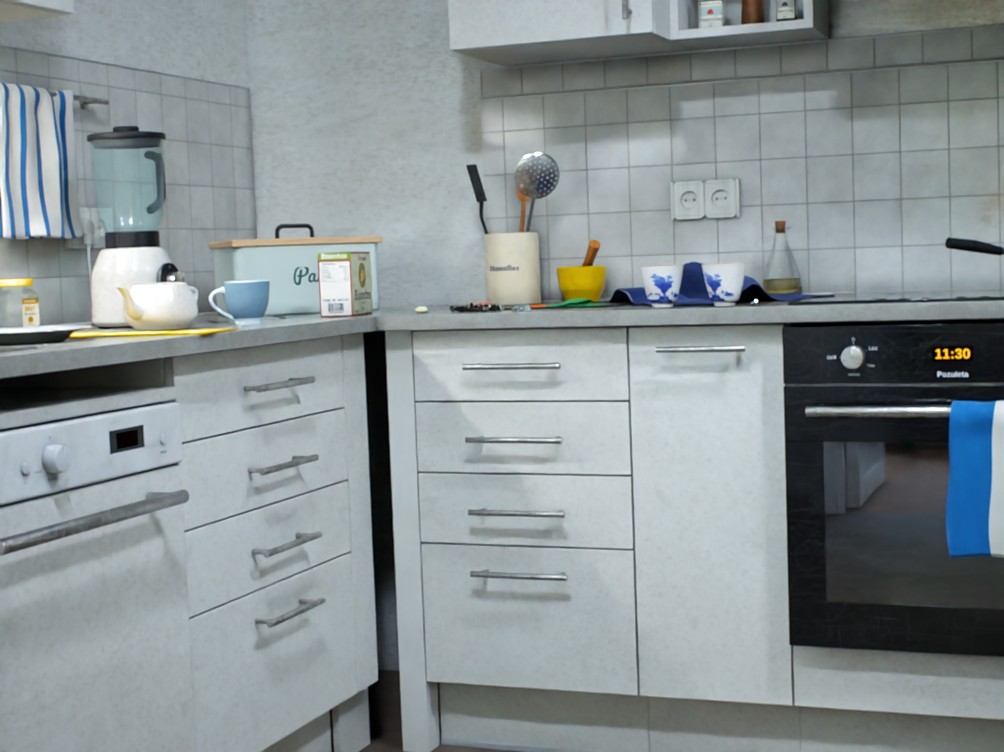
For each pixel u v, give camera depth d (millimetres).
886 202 3332
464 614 3138
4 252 2994
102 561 2303
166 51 3531
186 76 3607
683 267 3224
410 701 3200
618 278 3560
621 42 3289
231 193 3777
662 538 2975
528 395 3049
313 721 3074
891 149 3319
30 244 3067
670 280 2922
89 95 3249
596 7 3193
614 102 3529
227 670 2651
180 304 2721
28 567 2145
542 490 3055
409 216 3743
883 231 3339
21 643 2129
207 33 3693
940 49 3266
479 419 3091
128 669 2362
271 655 2791
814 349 2802
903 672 2832
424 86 3701
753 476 2902
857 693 2866
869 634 2809
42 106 3022
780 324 2861
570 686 3069
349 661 3079
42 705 2170
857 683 2864
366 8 3739
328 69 3788
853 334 2775
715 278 2883
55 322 3139
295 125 3833
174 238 3544
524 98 3605
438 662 3168
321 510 2974
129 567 2367
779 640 2910
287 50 3824
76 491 2247
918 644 2779
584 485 3023
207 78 3692
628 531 2999
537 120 3598
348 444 3082
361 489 3134
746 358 2888
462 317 3042
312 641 2936
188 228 3599
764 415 2885
